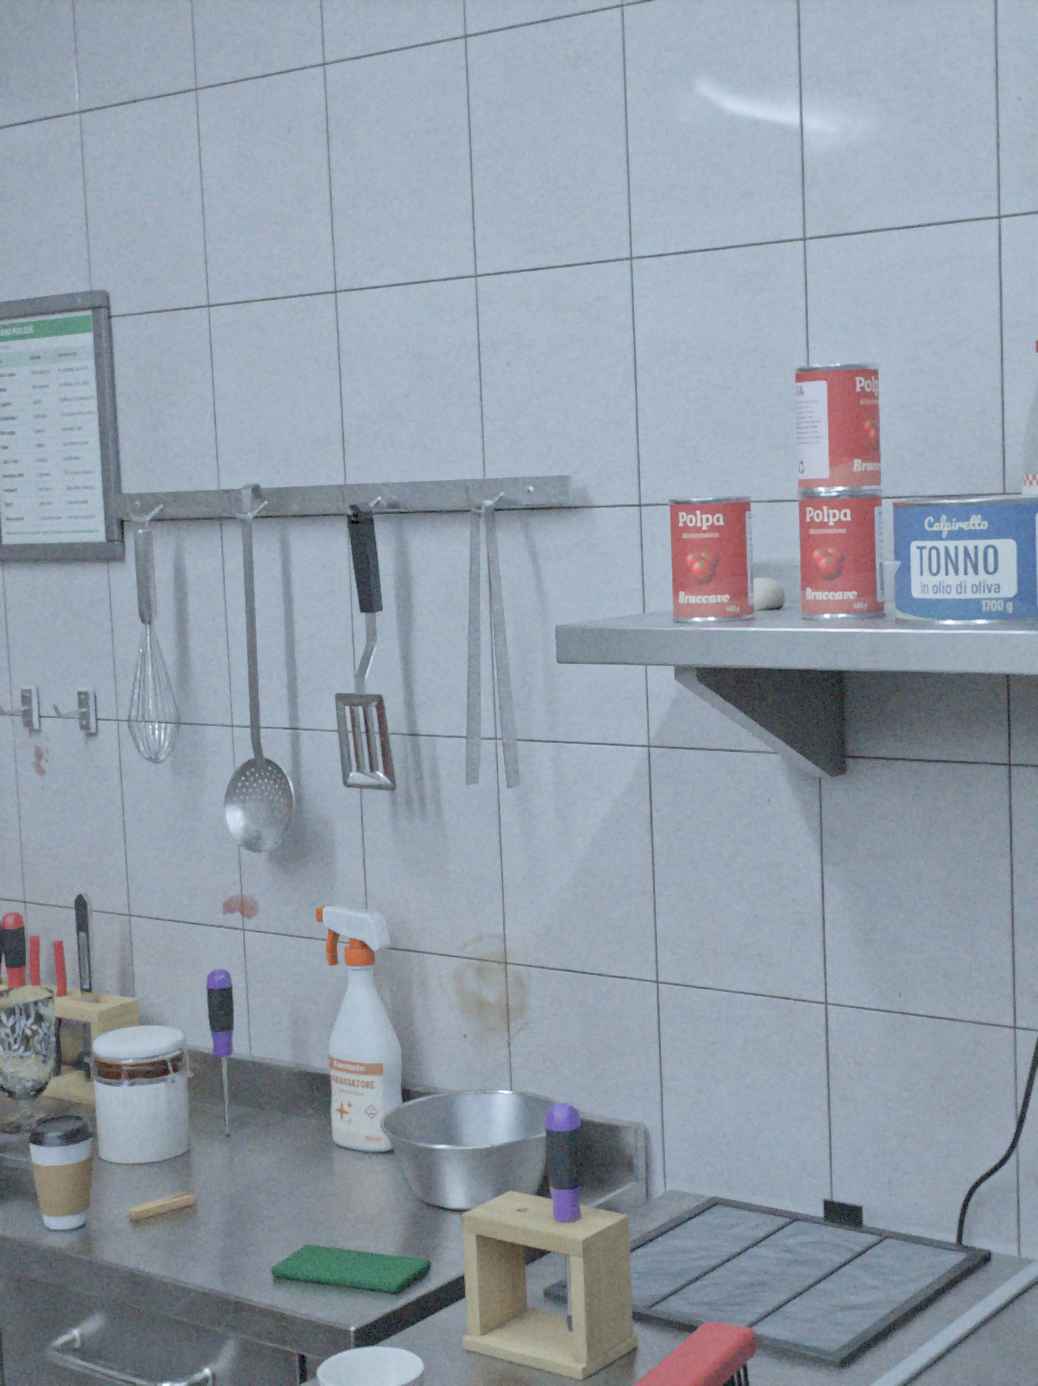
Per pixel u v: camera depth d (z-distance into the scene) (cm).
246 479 258.6
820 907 217.6
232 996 252.0
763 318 214.5
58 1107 269.5
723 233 216.1
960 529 174.6
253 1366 208.6
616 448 226.5
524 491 230.3
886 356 206.9
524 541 234.9
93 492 273.3
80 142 269.4
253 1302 202.8
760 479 216.6
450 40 234.0
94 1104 269.2
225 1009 250.9
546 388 231.0
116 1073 244.7
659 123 219.2
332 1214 225.8
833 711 211.8
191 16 256.1
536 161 228.7
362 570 240.7
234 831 256.0
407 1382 172.9
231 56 252.8
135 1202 232.3
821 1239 211.3
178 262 261.5
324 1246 213.3
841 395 186.4
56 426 276.1
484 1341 188.0
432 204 237.5
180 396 263.7
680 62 217.0
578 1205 185.8
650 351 222.7
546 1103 235.8
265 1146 250.0
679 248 219.4
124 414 269.9
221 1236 220.6
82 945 273.1
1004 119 197.4
